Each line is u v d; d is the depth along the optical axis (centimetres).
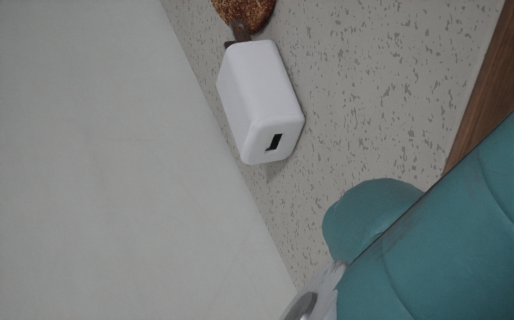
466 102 25.1
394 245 8.3
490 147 7.7
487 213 7.5
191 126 45.6
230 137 43.9
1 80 46.2
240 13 37.8
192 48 47.5
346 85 31.6
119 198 41.6
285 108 34.8
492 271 7.6
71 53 48.3
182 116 46.0
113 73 47.6
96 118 45.1
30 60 47.5
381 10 28.6
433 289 7.9
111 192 41.8
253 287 39.0
